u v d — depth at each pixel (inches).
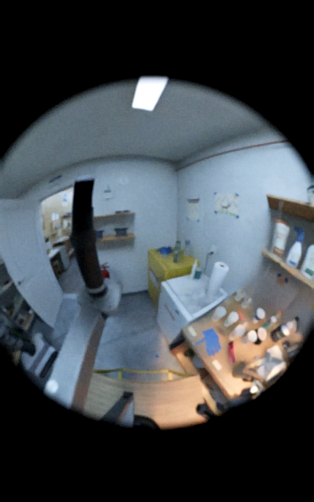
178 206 53.99
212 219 32.74
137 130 11.23
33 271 21.15
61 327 25.42
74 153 13.02
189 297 27.68
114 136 12.61
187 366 14.43
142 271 63.87
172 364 19.77
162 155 33.87
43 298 24.50
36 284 21.67
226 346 7.37
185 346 17.39
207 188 29.61
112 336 35.30
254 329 6.59
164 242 60.87
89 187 2.37
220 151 12.06
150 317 51.90
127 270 60.29
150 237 56.91
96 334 2.47
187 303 25.43
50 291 34.80
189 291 30.26
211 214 32.56
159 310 41.04
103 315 3.52
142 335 39.02
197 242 44.32
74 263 106.31
